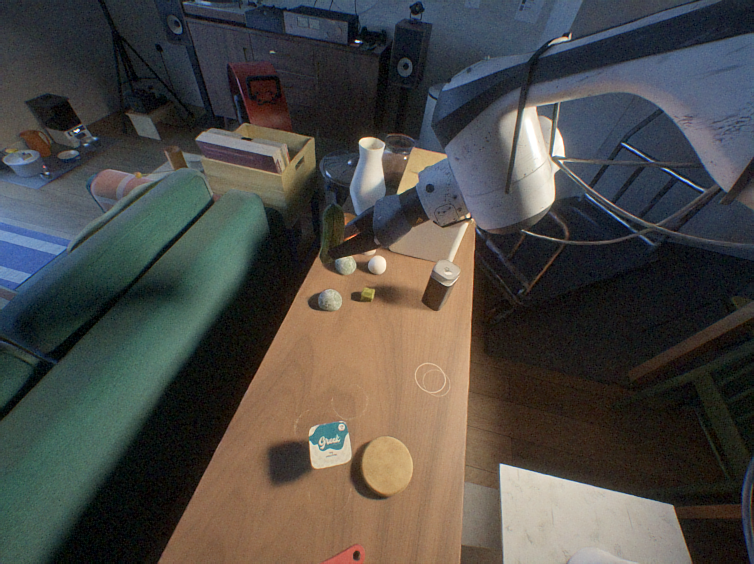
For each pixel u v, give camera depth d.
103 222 0.841
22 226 1.795
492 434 1.319
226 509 0.456
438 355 0.655
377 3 2.132
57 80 2.310
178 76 2.841
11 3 1.965
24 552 0.509
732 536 1.163
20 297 0.611
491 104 0.272
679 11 0.180
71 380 0.586
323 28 1.944
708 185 1.931
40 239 1.734
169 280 0.756
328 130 2.428
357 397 0.581
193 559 0.418
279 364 0.607
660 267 2.145
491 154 0.299
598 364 1.593
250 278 1.066
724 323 1.173
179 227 0.902
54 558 0.569
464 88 0.280
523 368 1.535
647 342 1.716
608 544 0.523
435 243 0.779
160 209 0.848
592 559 0.481
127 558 0.772
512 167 0.291
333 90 2.196
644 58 0.187
